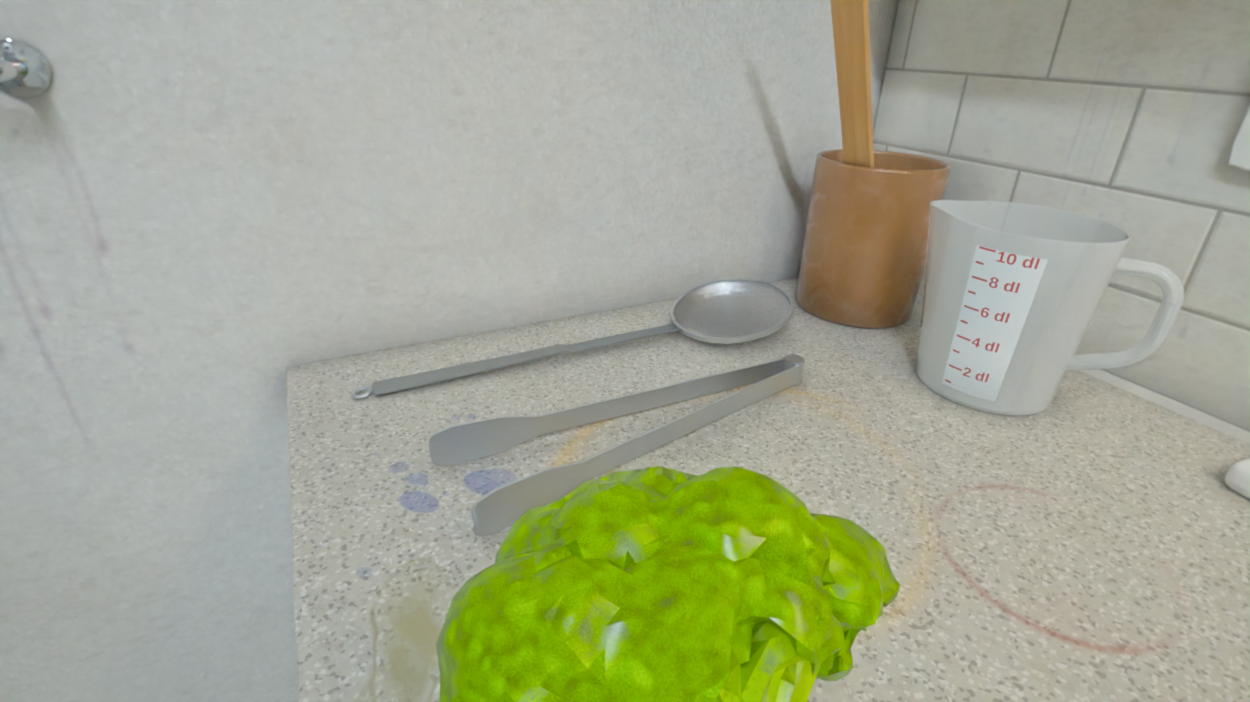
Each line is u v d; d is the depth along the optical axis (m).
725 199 0.615
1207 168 0.420
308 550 0.309
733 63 0.556
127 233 0.399
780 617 0.141
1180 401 0.459
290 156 0.425
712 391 0.455
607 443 0.401
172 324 0.434
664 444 0.393
